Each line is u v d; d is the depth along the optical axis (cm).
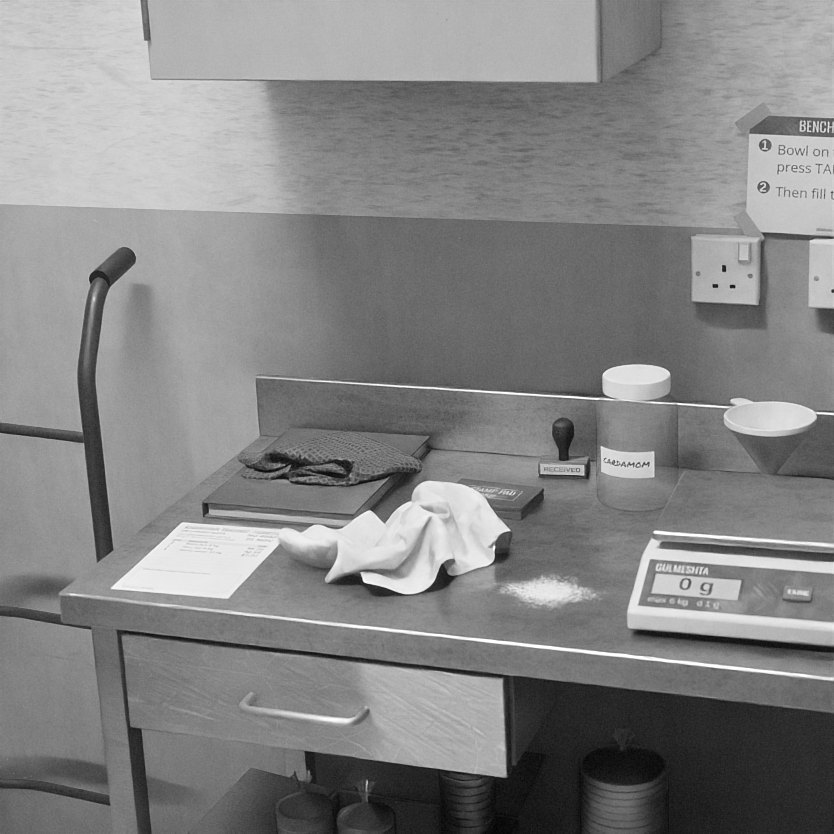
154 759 302.5
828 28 232.2
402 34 217.7
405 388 263.5
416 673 210.0
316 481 246.4
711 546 211.1
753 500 217.2
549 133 248.3
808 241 241.2
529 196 251.9
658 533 209.7
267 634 214.6
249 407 276.5
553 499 244.4
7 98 274.1
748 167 240.1
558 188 250.2
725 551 209.6
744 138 239.9
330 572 220.3
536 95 247.3
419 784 266.8
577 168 248.5
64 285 280.7
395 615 212.4
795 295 243.9
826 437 245.2
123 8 263.4
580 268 252.6
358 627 210.3
